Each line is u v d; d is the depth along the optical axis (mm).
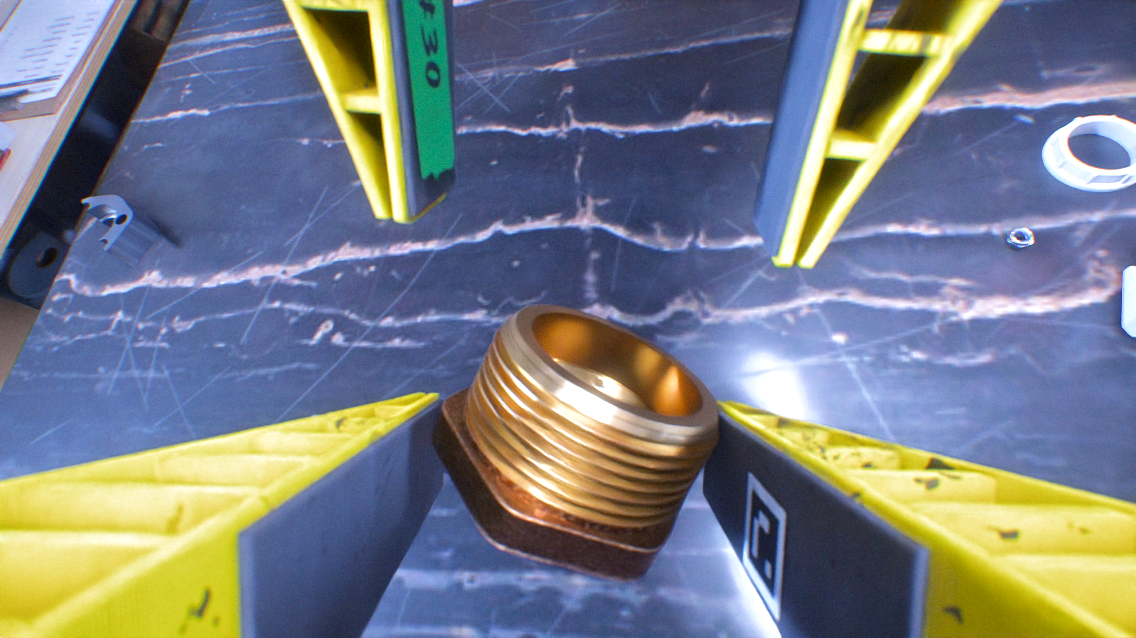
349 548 62
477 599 337
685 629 307
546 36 536
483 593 338
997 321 339
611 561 83
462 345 414
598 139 468
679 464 83
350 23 72
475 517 83
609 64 502
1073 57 403
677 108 464
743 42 478
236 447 68
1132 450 297
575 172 459
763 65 463
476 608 335
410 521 86
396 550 79
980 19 54
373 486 69
